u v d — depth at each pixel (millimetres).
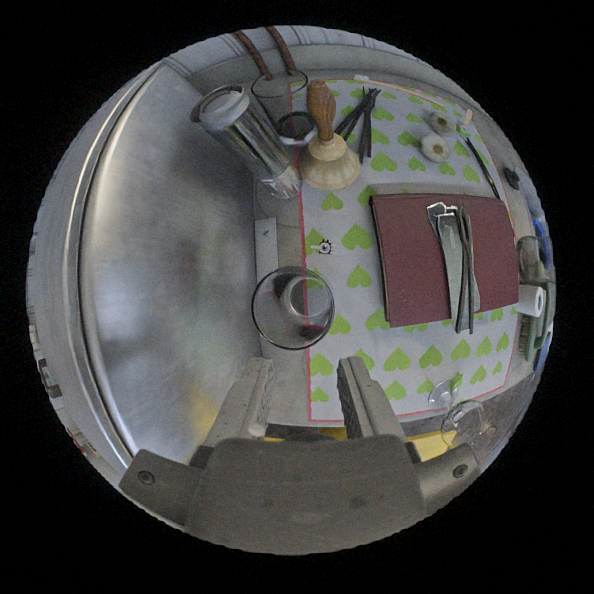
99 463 205
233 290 226
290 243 284
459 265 200
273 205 285
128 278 96
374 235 258
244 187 255
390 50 124
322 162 221
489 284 197
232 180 222
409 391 258
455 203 202
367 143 242
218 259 197
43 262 75
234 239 231
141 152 91
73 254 60
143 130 85
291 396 296
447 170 225
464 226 194
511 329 210
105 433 59
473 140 198
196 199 159
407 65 158
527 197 227
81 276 67
